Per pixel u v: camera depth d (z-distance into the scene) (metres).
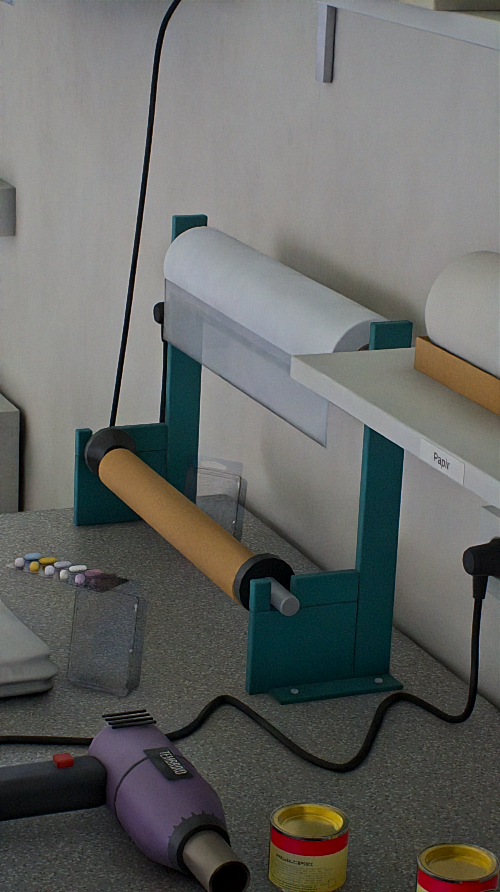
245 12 2.605
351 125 2.370
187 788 1.780
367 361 1.912
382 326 2.086
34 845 1.830
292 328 2.201
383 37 2.286
